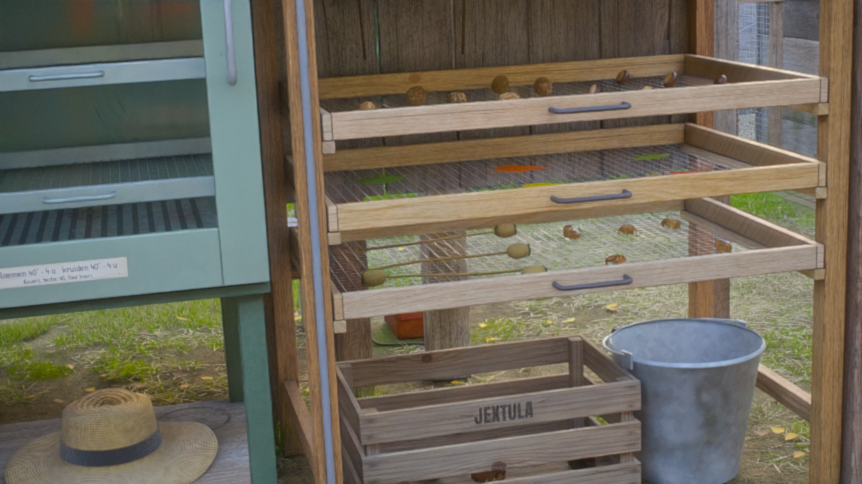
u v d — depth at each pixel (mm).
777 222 4371
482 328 3374
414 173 2570
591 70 2580
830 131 2138
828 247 2182
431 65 2532
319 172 1955
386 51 2506
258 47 2405
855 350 2215
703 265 2135
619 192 2074
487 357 2516
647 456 2371
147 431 2183
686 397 2285
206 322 3528
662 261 2120
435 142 2547
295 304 3619
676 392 2286
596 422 2511
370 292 2014
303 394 2923
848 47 2113
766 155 2322
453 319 2959
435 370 2497
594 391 2260
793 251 2168
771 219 4455
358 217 1983
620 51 2616
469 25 2533
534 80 2558
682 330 2524
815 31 5253
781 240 2297
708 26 2601
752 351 2419
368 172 2548
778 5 5232
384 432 2186
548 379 2556
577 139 2604
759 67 2320
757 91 2092
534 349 2535
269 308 2580
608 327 3307
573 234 2455
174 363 3184
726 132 2707
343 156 2501
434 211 2009
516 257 2325
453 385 2949
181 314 3593
